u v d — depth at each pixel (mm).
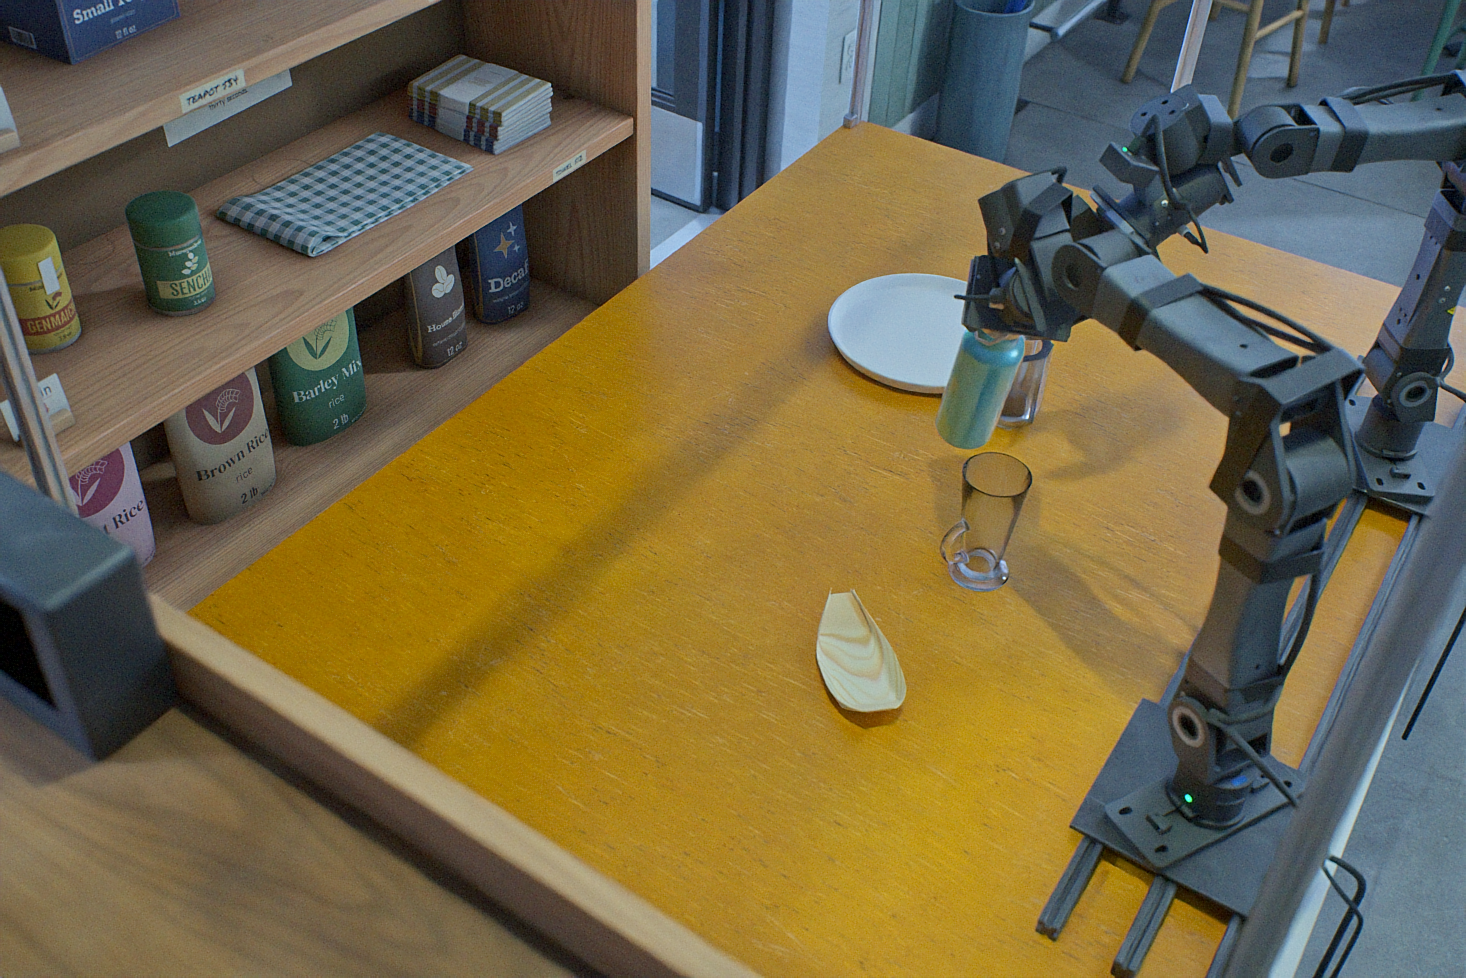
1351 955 2128
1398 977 2103
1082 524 1746
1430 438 1852
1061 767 1465
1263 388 1129
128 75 1500
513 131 2073
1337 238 3680
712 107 3523
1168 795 1395
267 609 1599
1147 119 1521
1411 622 627
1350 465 1171
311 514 2009
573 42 2166
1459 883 2228
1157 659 1582
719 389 1931
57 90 1469
